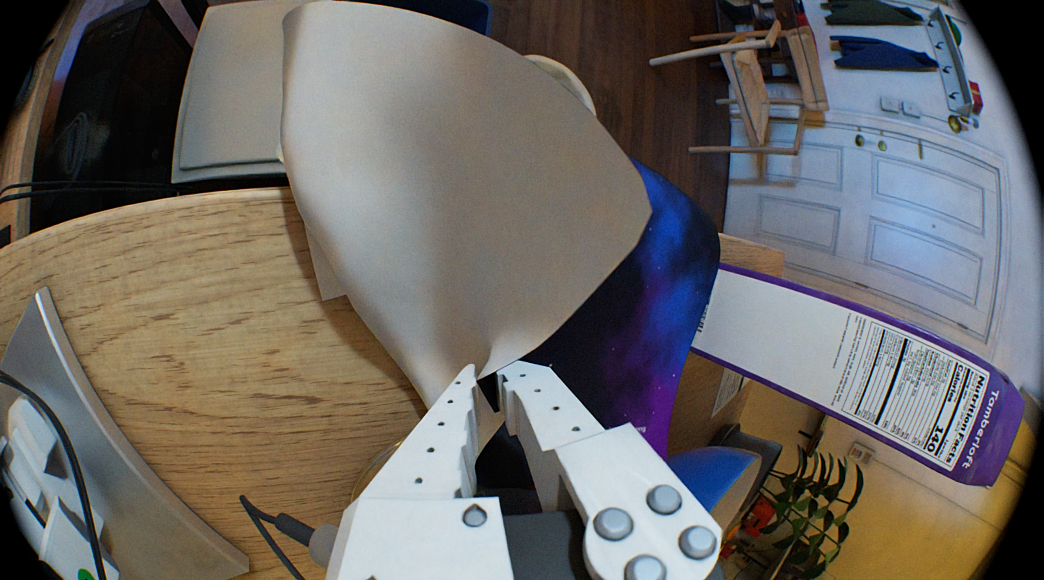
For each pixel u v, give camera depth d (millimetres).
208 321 91
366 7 62
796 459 1534
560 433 77
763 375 169
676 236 186
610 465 55
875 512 922
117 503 57
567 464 56
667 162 1526
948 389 59
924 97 492
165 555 74
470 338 125
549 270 70
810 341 143
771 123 1526
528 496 126
